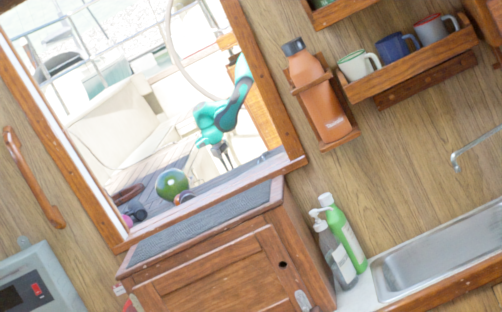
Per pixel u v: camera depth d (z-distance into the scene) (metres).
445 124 2.234
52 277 2.279
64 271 2.371
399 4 2.166
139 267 2.101
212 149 3.753
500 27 1.940
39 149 2.294
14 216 2.342
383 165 2.267
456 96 2.216
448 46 2.062
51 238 2.353
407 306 1.953
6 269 2.272
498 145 2.242
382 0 2.166
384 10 2.171
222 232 2.077
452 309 1.972
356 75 2.121
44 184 2.316
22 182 2.318
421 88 2.200
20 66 2.281
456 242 2.255
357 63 2.113
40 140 2.288
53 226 2.344
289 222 2.063
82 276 2.375
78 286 2.383
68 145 2.316
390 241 2.316
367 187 2.283
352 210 2.299
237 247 2.064
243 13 2.177
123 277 2.109
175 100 5.300
